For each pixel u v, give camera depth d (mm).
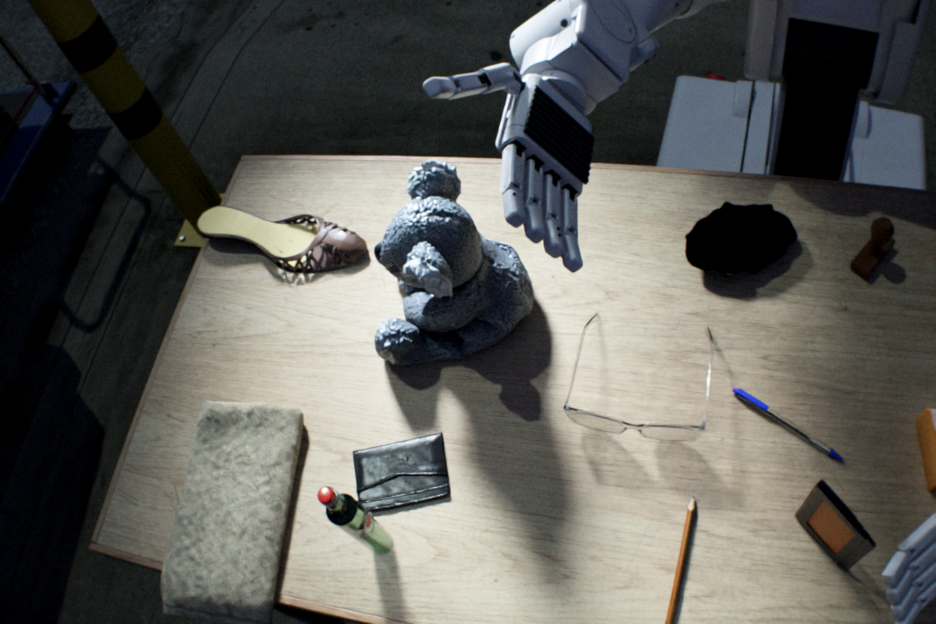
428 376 883
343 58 2305
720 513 740
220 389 930
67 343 1973
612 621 711
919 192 870
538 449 814
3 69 2803
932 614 640
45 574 1642
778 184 916
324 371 913
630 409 815
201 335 977
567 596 732
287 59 2363
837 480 729
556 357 862
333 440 866
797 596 683
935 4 1980
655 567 728
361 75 2246
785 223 867
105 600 1583
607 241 924
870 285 824
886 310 805
